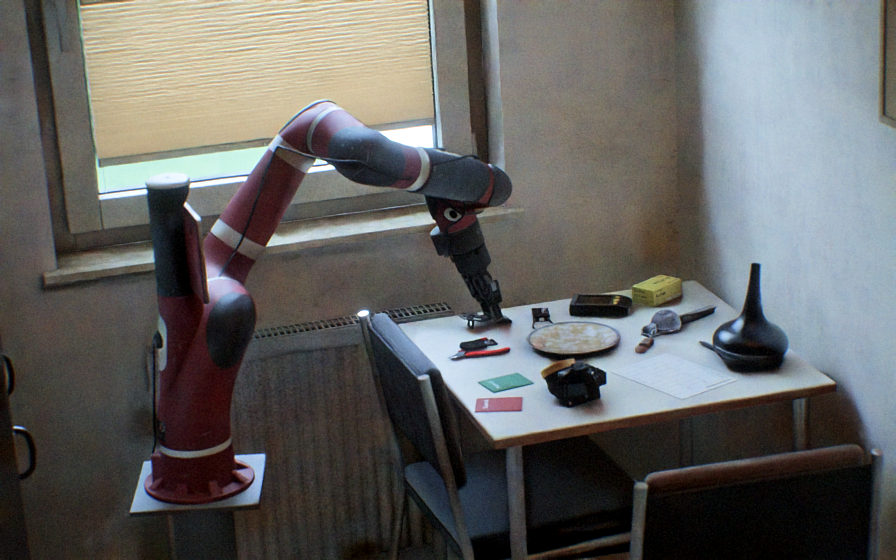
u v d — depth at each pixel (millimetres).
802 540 3514
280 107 4557
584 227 4720
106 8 4383
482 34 4641
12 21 4227
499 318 4421
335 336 4520
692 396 3987
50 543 4582
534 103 4598
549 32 4559
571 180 4677
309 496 4619
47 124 4430
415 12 4580
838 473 3465
